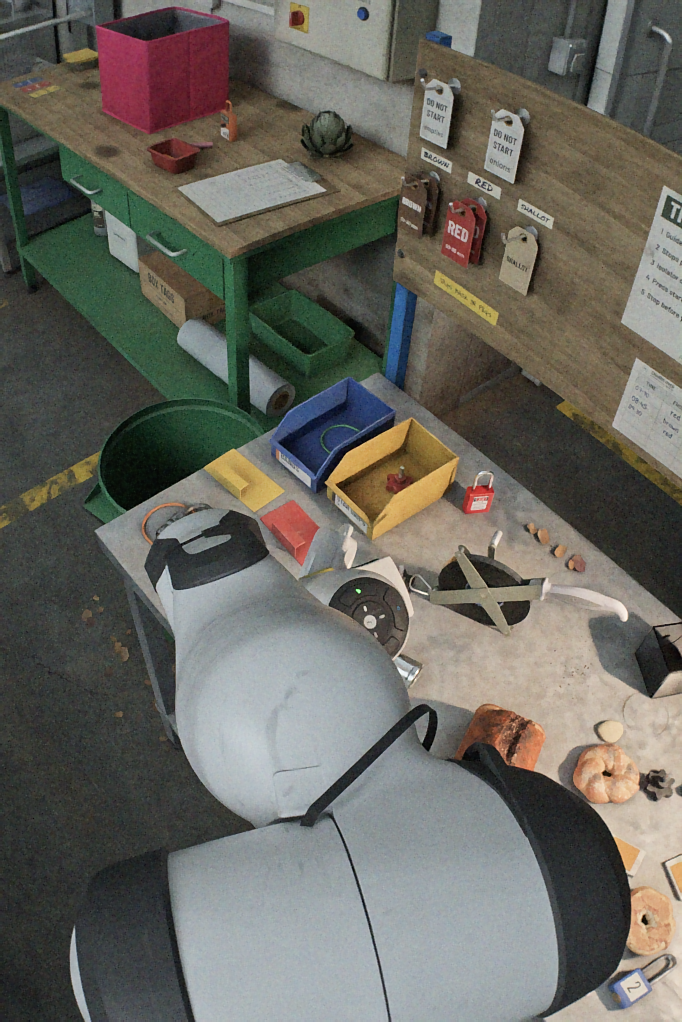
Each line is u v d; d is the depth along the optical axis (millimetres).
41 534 2218
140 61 1823
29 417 2512
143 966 230
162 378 2325
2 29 2810
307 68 2027
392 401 1454
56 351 2725
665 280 910
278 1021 226
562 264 1029
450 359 2401
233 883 255
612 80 1848
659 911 862
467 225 1073
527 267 1059
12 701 1884
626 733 1056
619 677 1114
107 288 2607
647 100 1997
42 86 2255
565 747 1042
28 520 2247
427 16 1586
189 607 456
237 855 269
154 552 634
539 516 1300
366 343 2493
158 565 628
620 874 264
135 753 1826
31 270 2876
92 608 2075
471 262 1162
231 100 2150
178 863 271
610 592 1210
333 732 305
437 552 1244
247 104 2131
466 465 1364
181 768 1811
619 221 919
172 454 1952
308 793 296
